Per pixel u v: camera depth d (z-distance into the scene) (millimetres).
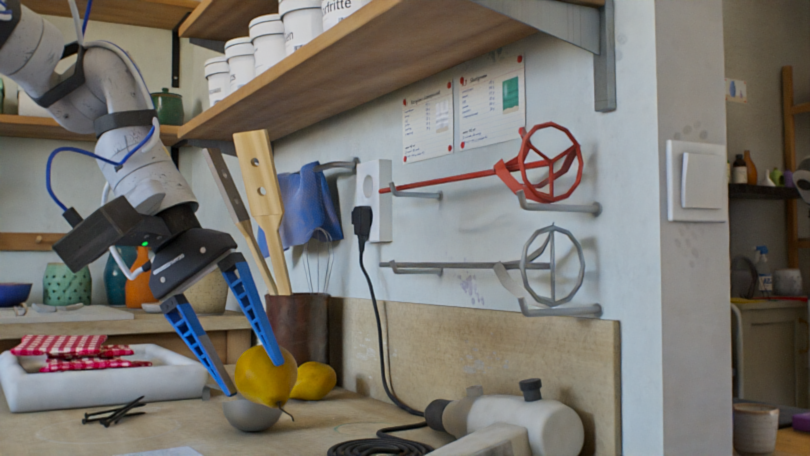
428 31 923
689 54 808
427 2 818
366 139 1365
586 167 873
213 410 1195
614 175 835
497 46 989
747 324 3040
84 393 1209
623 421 817
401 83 1193
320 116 1459
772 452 969
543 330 916
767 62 3781
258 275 1870
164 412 1179
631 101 814
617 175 831
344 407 1216
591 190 866
